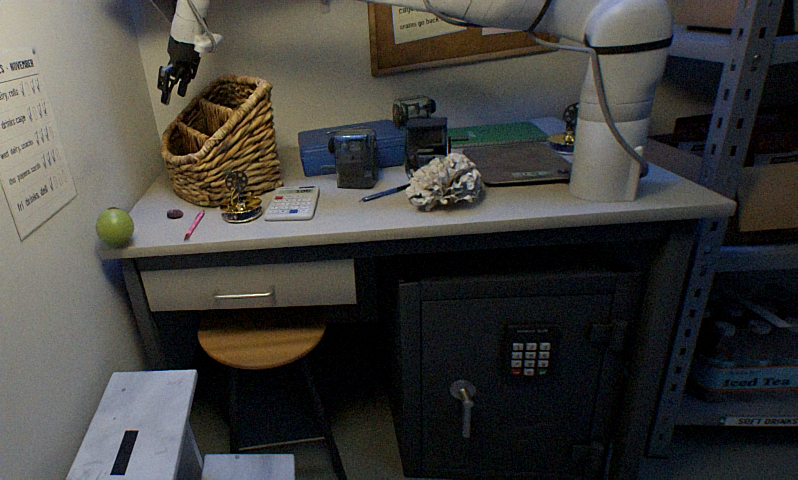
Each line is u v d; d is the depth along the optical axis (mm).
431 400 1056
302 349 1011
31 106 850
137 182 1314
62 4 996
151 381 949
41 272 837
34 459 766
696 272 913
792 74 1127
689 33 932
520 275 910
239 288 1014
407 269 1004
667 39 681
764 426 1119
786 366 987
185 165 1100
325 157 1144
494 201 875
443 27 1225
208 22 1355
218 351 1057
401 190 1000
